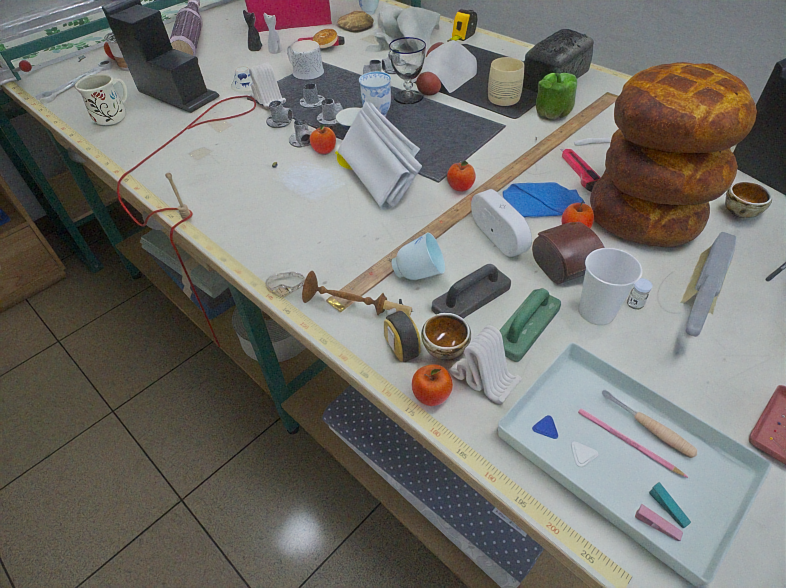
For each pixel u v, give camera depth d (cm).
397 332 83.2
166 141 135.0
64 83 158.9
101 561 147.5
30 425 177.1
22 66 149.8
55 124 142.6
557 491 71.7
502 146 127.9
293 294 97.8
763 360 84.5
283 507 155.7
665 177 90.9
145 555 148.2
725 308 91.9
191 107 143.5
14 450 171.2
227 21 186.6
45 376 190.2
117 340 200.1
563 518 69.3
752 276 96.6
